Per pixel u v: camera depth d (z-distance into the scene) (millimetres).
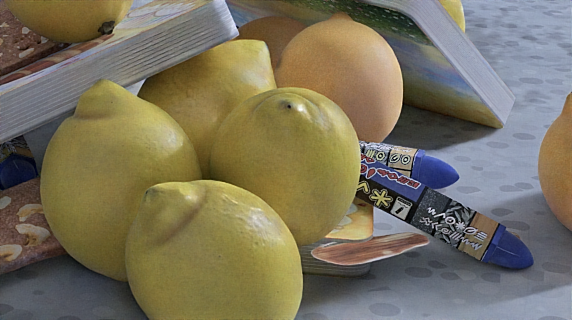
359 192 681
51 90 631
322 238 653
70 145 596
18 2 691
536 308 643
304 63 719
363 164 680
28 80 637
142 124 597
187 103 655
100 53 635
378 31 783
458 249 678
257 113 605
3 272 624
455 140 840
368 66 717
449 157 813
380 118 722
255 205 565
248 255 551
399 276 664
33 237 633
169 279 548
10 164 713
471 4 1134
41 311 610
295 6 801
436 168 702
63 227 600
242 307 550
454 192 765
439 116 878
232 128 612
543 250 702
